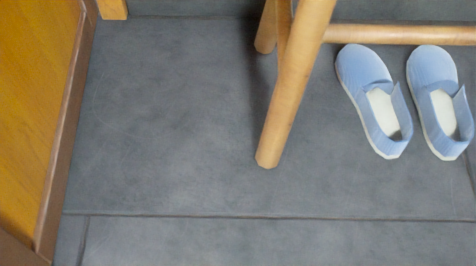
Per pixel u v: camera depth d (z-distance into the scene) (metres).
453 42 0.671
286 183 0.740
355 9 0.902
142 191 0.731
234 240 0.690
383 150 0.751
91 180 0.740
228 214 0.714
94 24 0.884
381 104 0.805
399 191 0.735
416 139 0.785
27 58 0.606
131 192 0.730
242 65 0.865
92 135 0.783
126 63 0.865
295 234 0.696
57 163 0.681
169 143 0.777
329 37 0.668
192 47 0.887
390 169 0.755
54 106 0.699
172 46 0.888
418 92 0.805
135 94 0.828
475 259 0.678
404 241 0.691
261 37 0.836
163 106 0.816
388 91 0.807
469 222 0.709
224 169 0.752
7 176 0.546
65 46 0.750
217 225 0.702
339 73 0.838
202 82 0.844
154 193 0.729
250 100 0.824
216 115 0.807
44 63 0.662
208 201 0.723
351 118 0.806
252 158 0.763
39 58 0.645
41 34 0.653
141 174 0.746
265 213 0.714
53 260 0.673
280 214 0.714
